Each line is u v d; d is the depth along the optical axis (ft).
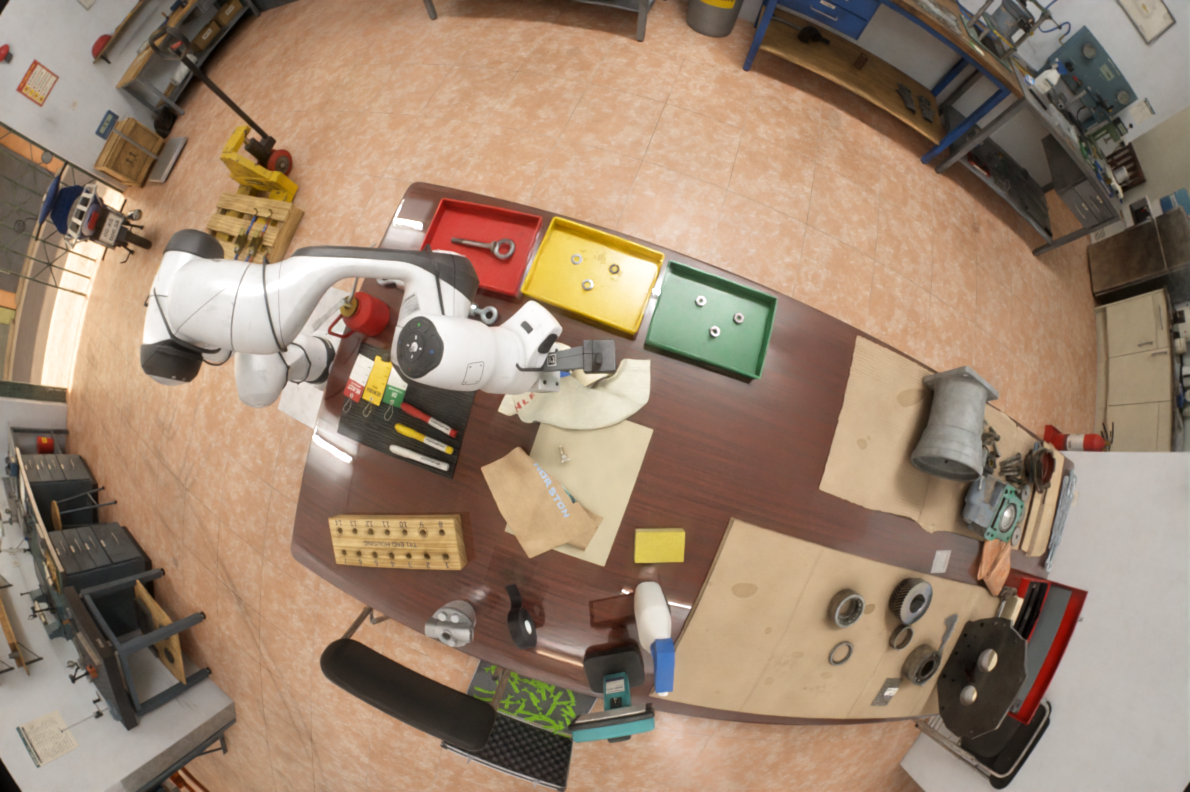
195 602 4.612
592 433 2.514
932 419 2.304
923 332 5.111
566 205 5.220
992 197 5.397
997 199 5.399
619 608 2.429
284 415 4.960
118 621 3.189
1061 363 5.107
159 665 3.556
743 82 5.461
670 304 2.585
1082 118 2.569
